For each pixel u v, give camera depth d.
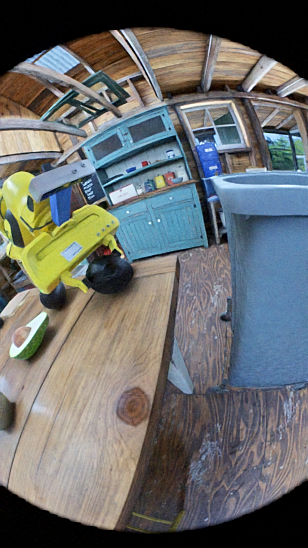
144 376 0.127
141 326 0.182
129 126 1.101
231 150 1.250
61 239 0.214
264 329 0.196
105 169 1.738
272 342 0.208
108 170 1.745
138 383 0.122
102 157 1.404
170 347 0.169
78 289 0.336
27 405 0.111
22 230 0.228
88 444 0.073
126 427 0.087
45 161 1.628
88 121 1.129
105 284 0.226
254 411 0.412
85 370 0.150
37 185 0.107
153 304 0.207
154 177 1.618
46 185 0.115
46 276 0.183
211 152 1.173
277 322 0.167
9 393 0.128
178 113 1.064
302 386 0.310
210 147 1.137
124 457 0.062
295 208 0.067
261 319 0.179
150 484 0.229
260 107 1.028
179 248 1.872
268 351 0.230
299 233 0.089
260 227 0.112
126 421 0.092
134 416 0.095
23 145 0.917
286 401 0.356
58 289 0.276
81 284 0.215
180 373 0.376
